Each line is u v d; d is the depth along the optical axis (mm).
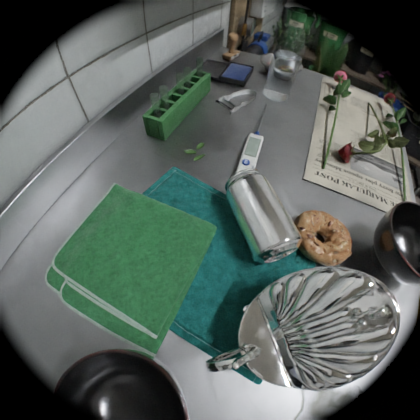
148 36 359
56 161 289
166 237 282
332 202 338
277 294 190
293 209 328
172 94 401
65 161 305
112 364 185
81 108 306
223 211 315
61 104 270
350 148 363
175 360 220
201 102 465
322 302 161
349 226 316
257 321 197
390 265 231
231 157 379
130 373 192
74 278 252
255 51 791
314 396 202
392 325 131
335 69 1156
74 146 309
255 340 188
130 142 389
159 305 238
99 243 274
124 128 402
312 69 1290
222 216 311
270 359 180
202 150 385
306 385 160
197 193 330
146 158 370
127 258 265
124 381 189
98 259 262
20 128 229
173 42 436
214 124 425
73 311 239
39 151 270
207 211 314
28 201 269
